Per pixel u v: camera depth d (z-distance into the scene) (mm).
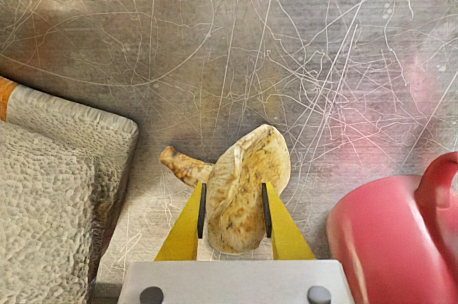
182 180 195
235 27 162
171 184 219
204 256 258
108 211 169
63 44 169
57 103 177
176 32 165
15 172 134
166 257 142
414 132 192
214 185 169
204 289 98
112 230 224
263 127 179
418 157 202
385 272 170
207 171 193
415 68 171
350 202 211
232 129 194
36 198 133
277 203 172
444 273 158
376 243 183
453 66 170
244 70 174
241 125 193
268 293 97
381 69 172
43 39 168
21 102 172
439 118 187
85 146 184
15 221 129
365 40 164
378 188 205
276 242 149
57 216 135
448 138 194
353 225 201
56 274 134
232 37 165
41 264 132
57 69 177
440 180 187
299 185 216
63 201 137
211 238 165
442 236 173
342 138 196
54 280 134
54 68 177
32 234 131
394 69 172
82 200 141
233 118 190
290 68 173
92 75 178
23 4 159
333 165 207
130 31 165
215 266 105
